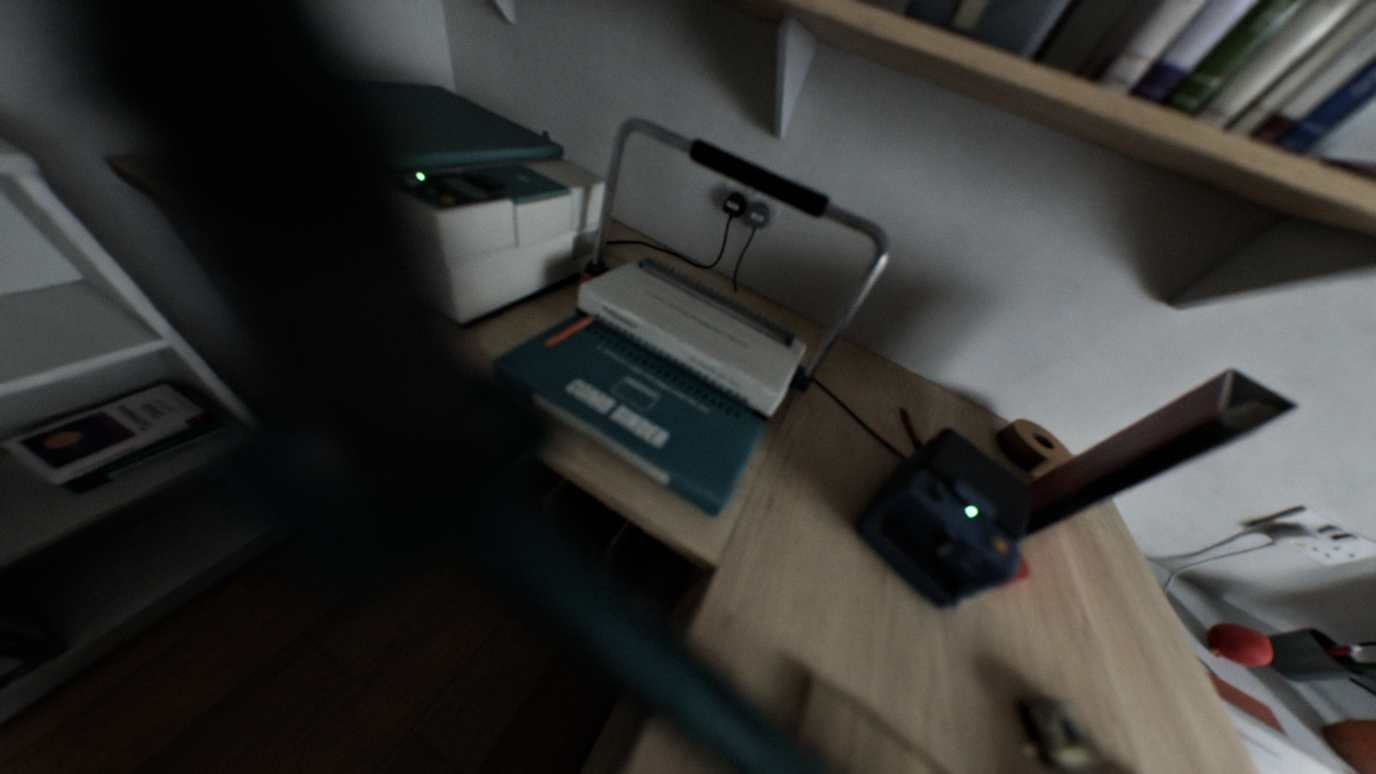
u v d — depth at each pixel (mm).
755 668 366
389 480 86
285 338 57
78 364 568
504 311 637
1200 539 823
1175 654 523
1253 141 346
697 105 803
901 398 801
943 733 372
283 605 929
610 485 462
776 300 966
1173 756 421
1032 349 770
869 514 493
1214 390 458
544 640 1026
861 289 519
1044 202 644
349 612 954
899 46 431
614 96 870
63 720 727
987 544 407
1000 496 467
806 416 666
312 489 83
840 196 776
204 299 51
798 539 483
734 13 692
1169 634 546
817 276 886
